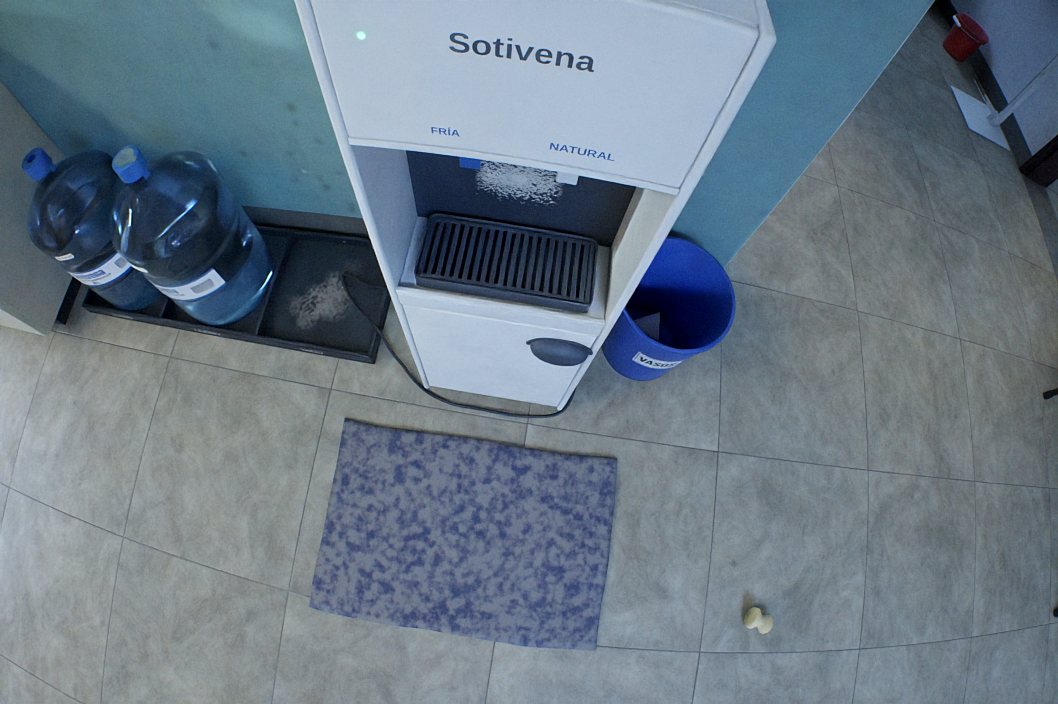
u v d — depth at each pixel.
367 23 0.291
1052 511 1.143
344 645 0.968
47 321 1.046
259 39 0.689
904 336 1.299
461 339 0.816
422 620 0.990
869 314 1.313
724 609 1.037
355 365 1.168
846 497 1.134
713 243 1.061
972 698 0.952
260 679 0.924
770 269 1.330
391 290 0.681
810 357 1.252
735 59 0.276
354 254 1.247
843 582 1.064
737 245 1.050
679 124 0.339
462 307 0.700
